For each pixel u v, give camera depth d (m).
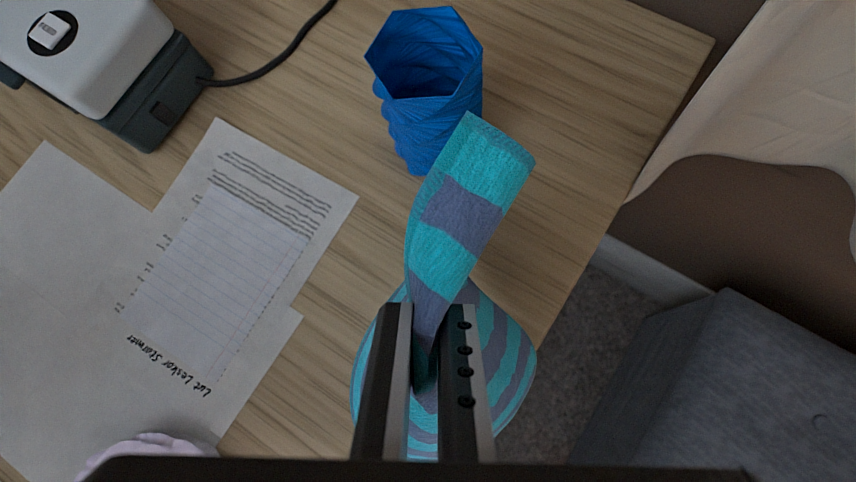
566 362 1.070
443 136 0.335
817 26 0.278
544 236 0.381
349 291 0.384
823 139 0.375
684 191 0.678
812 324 0.806
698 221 0.726
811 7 0.233
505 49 0.426
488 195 0.125
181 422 0.371
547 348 1.081
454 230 0.123
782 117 0.362
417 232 0.126
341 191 0.406
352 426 0.359
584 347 1.075
